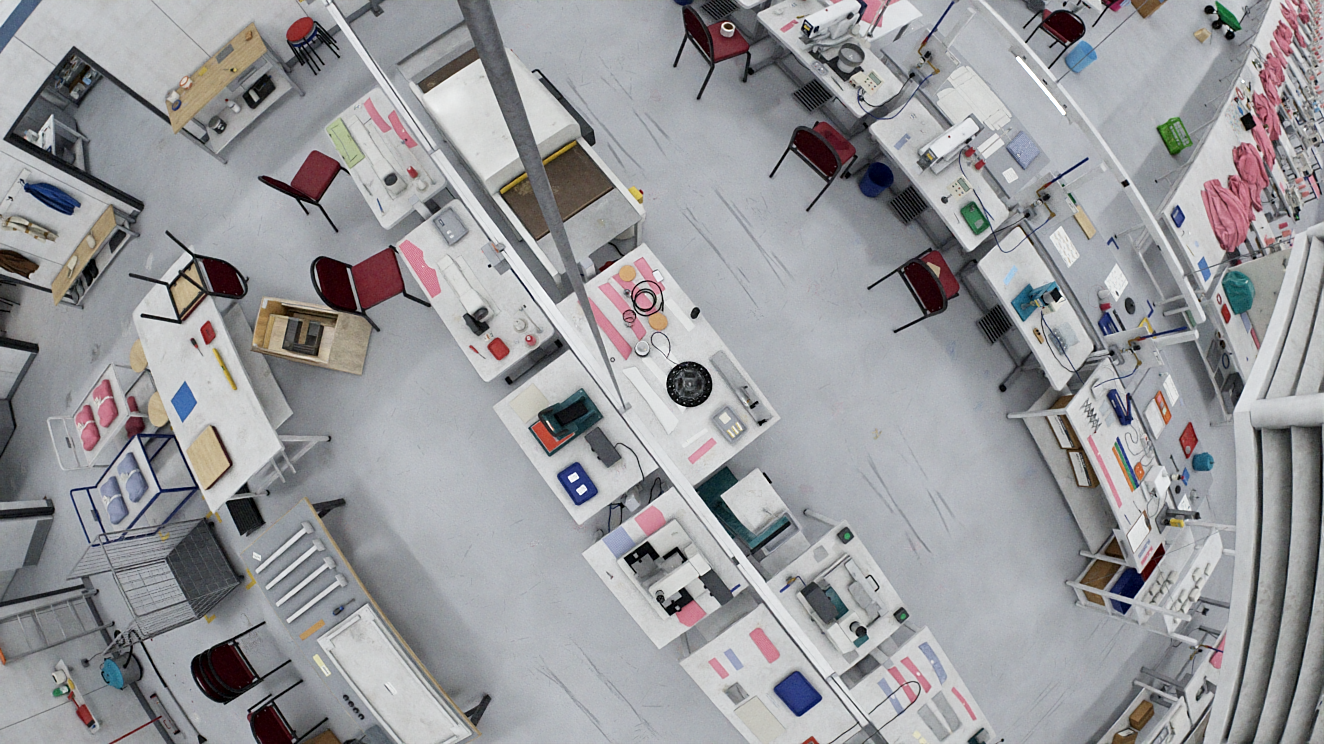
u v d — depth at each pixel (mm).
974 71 3645
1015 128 3593
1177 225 3500
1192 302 2299
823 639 3191
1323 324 337
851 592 3147
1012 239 3509
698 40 3839
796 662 3176
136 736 3325
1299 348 378
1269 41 4059
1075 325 3447
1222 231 3454
